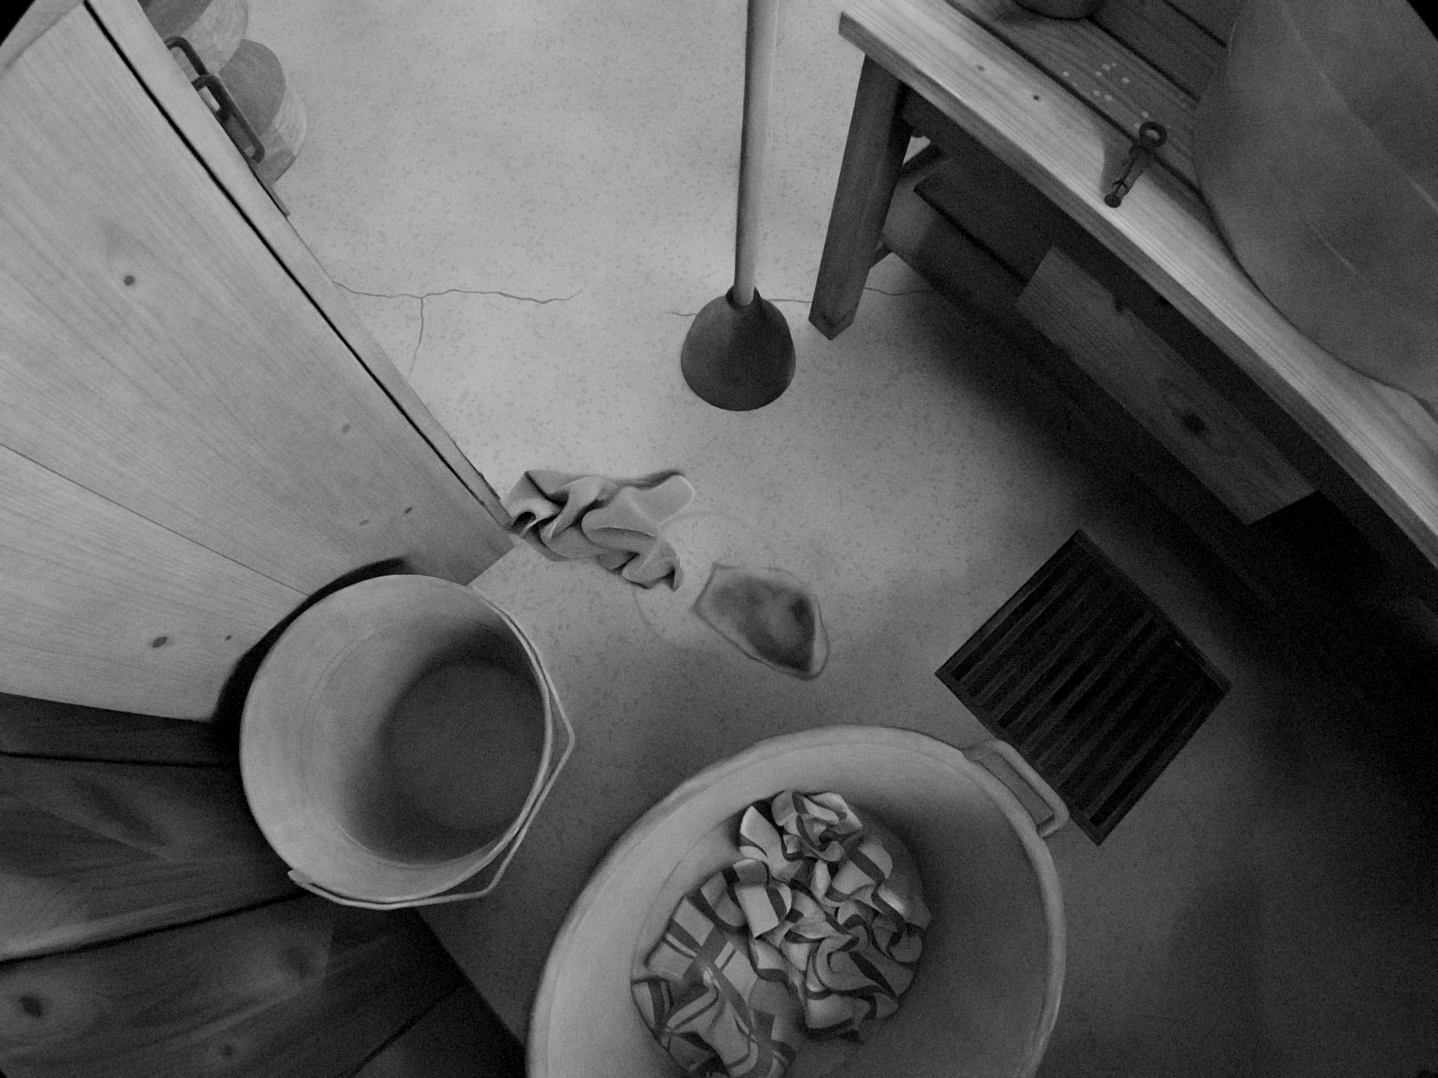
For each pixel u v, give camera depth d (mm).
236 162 370
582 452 1056
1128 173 573
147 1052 402
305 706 774
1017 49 635
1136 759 952
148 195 345
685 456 1056
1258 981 872
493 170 1190
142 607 568
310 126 1218
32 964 369
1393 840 919
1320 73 417
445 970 837
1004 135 602
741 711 961
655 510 995
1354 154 422
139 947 464
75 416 404
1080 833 925
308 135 1213
